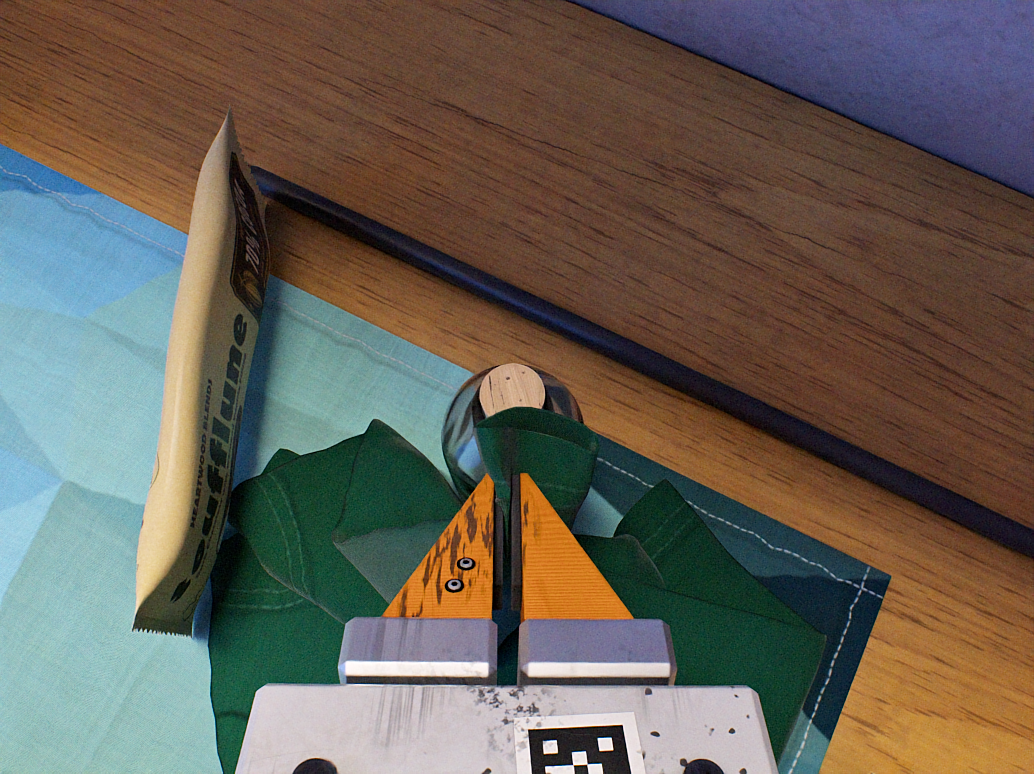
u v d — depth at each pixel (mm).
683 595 273
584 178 340
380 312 322
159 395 310
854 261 330
